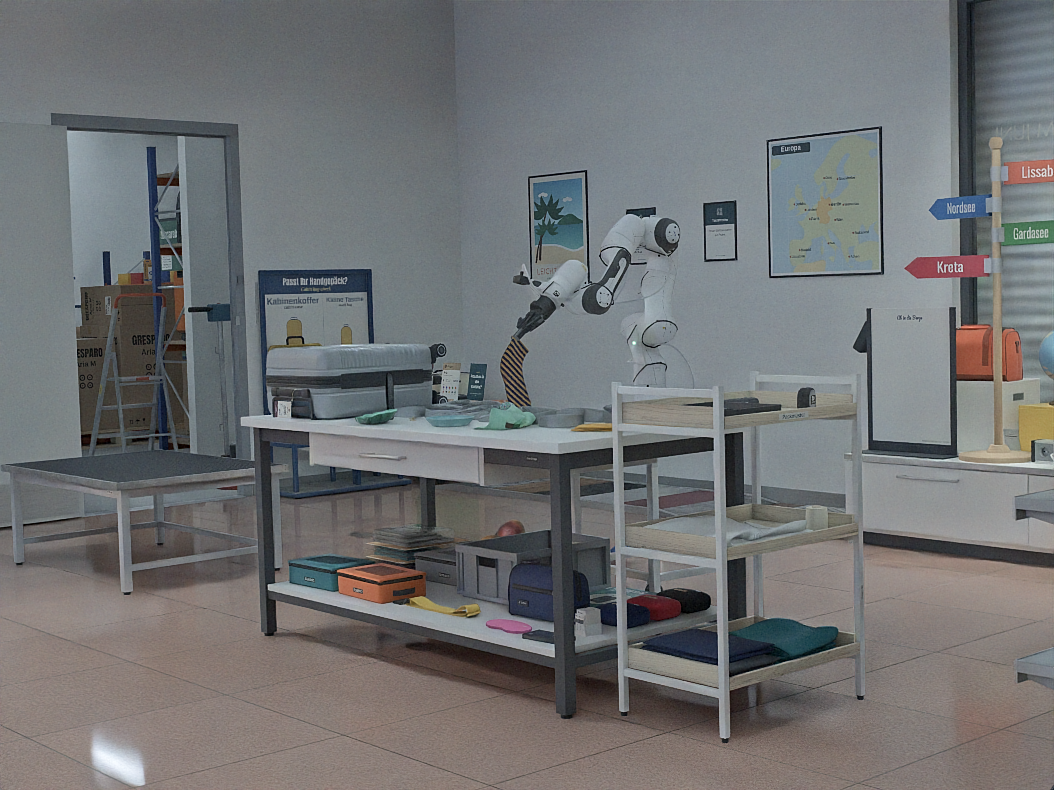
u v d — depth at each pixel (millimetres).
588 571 4932
